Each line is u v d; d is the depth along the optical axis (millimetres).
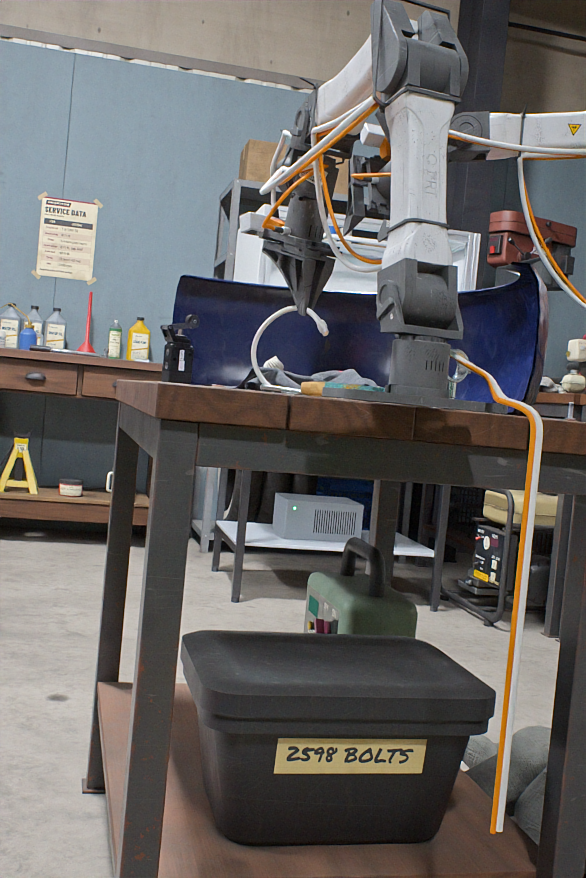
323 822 1238
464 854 1265
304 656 1367
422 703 1221
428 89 1064
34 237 4879
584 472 1181
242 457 1080
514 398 1527
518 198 5485
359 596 1645
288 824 1227
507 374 1576
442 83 1062
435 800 1269
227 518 4709
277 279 4269
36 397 4924
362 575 1850
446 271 1035
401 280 1015
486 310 1639
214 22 5144
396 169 1064
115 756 1484
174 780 1415
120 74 4935
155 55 4971
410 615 1635
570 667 1199
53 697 2382
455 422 1125
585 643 1190
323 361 1861
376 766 1238
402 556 4942
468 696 1240
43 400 4933
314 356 1865
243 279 3936
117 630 1852
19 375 4426
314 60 5282
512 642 926
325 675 1282
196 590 3808
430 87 1062
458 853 1266
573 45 5626
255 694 1170
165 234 5032
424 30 1115
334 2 5276
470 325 1680
